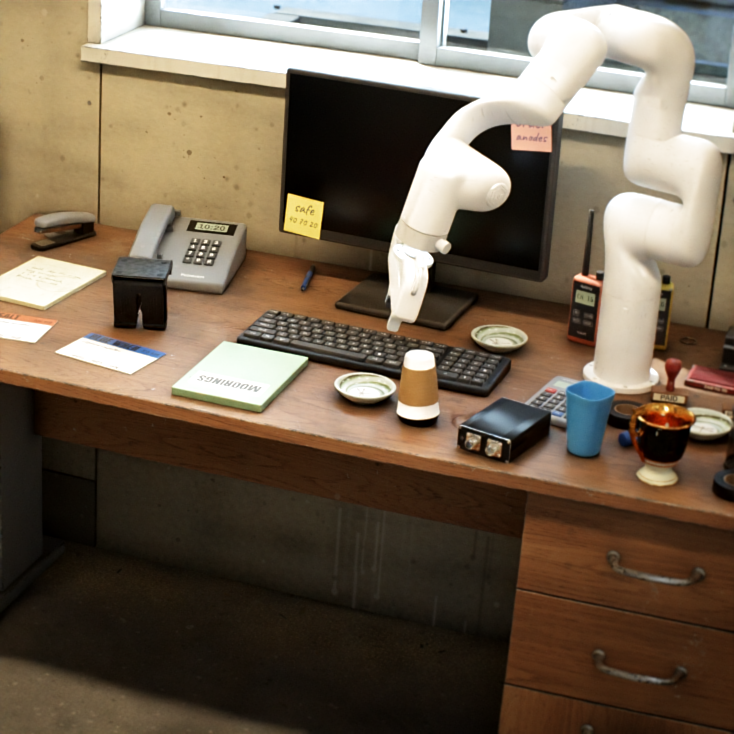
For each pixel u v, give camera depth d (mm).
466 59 3374
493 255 3102
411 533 3528
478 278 3315
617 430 2753
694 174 2735
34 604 3618
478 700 3345
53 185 3597
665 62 2718
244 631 3556
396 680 3405
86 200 3579
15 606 3607
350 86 3129
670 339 3115
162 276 3008
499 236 3087
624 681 2657
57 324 3073
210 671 3413
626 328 2862
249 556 3687
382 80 3115
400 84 3094
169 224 3366
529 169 3028
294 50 3474
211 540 3710
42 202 3619
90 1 3440
